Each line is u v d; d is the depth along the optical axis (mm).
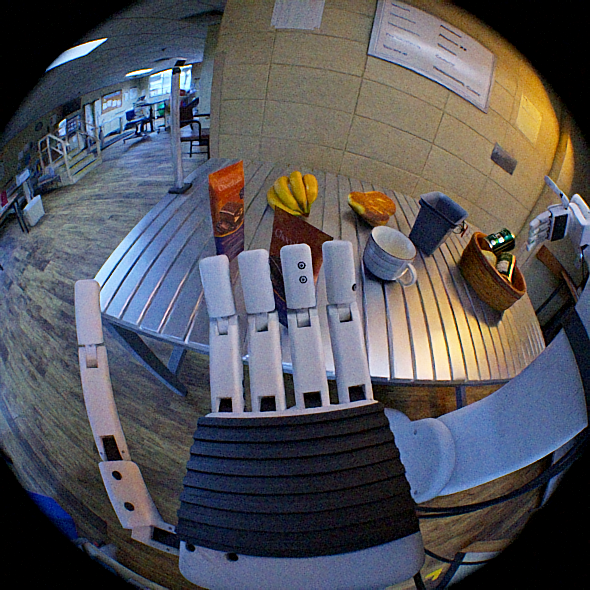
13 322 760
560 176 387
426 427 190
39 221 1626
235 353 105
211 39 1502
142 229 487
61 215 1715
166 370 724
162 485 630
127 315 341
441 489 124
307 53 555
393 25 311
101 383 67
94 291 74
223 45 512
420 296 474
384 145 861
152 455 716
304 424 74
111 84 3280
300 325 112
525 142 475
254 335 107
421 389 1109
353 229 584
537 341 439
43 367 735
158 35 1016
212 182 295
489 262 442
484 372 358
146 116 5899
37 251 1294
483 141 639
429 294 477
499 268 447
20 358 650
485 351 399
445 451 146
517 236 943
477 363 375
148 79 4695
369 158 934
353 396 94
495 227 982
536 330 472
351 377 96
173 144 490
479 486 637
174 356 845
